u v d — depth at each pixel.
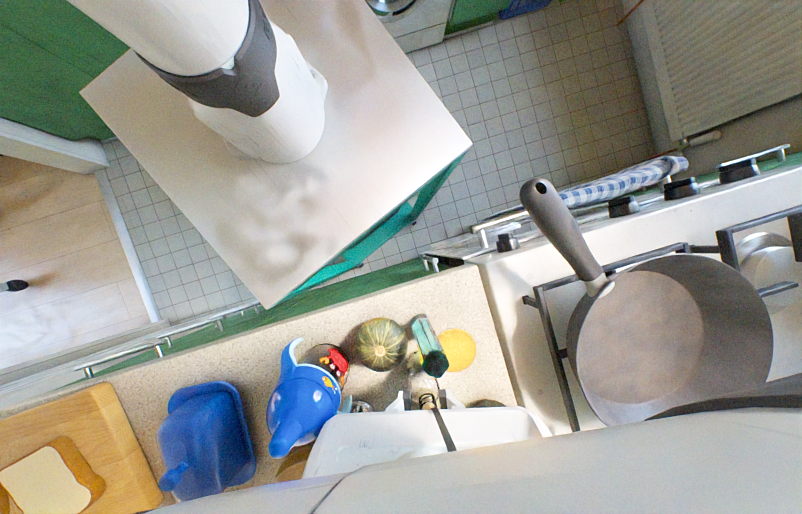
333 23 0.303
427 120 0.312
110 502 0.294
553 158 1.188
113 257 1.177
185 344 0.537
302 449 0.306
